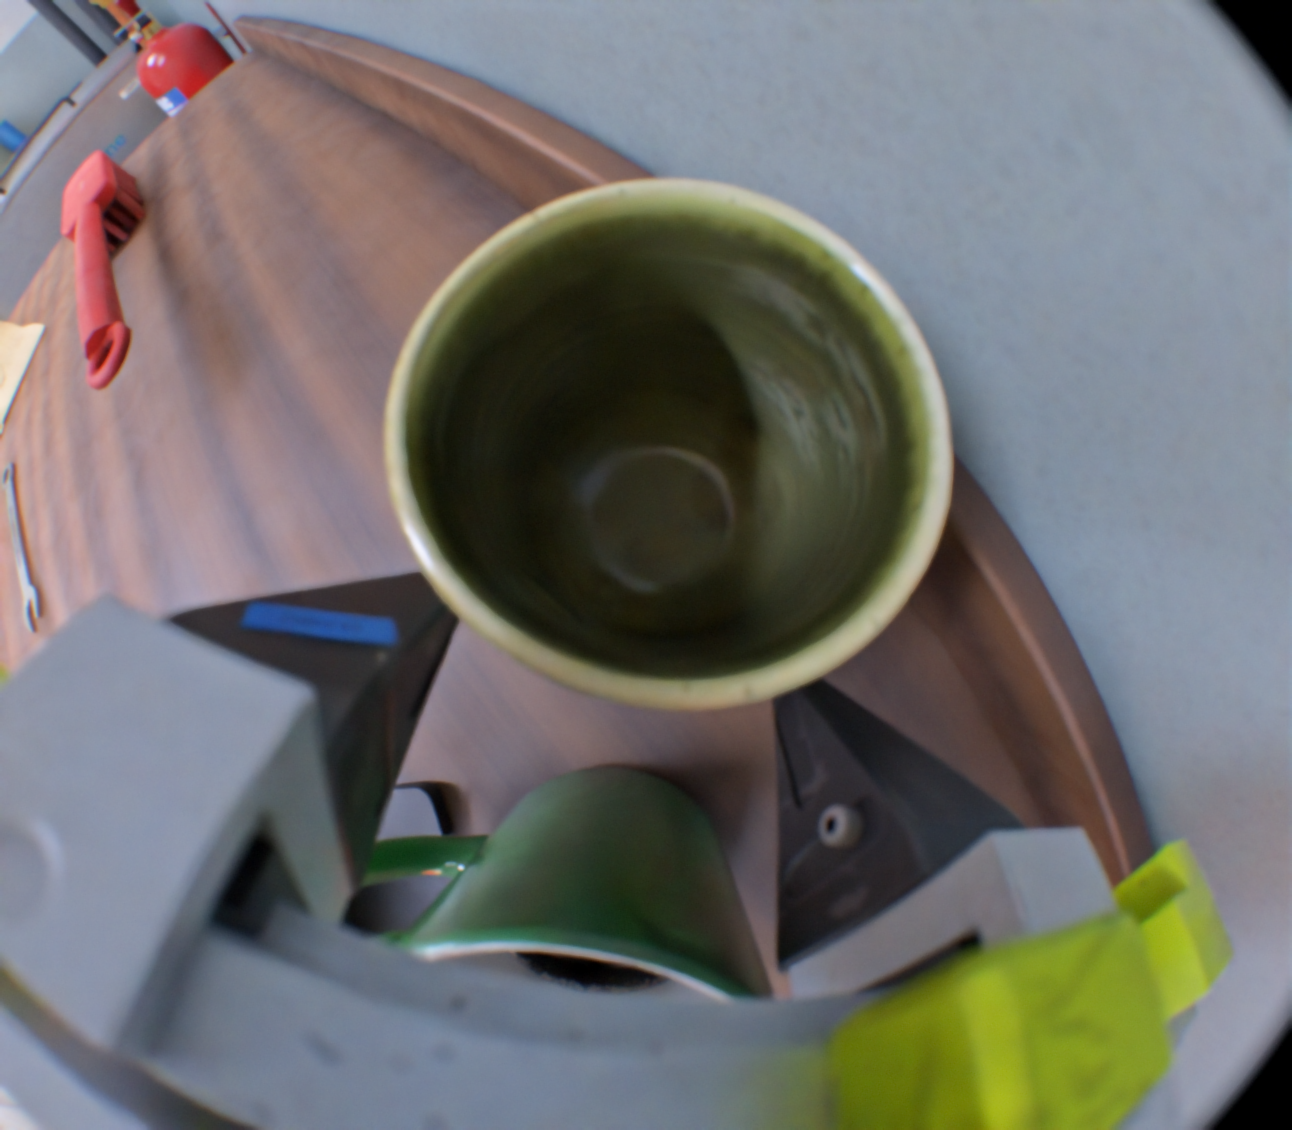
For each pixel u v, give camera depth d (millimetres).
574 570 144
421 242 183
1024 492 97
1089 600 91
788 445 117
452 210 184
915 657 141
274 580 175
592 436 146
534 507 136
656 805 118
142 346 209
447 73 138
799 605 80
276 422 183
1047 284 56
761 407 118
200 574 181
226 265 204
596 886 72
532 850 88
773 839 141
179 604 182
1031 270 58
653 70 93
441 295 67
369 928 145
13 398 248
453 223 182
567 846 88
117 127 447
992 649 109
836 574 74
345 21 167
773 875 139
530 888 71
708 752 147
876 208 81
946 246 72
